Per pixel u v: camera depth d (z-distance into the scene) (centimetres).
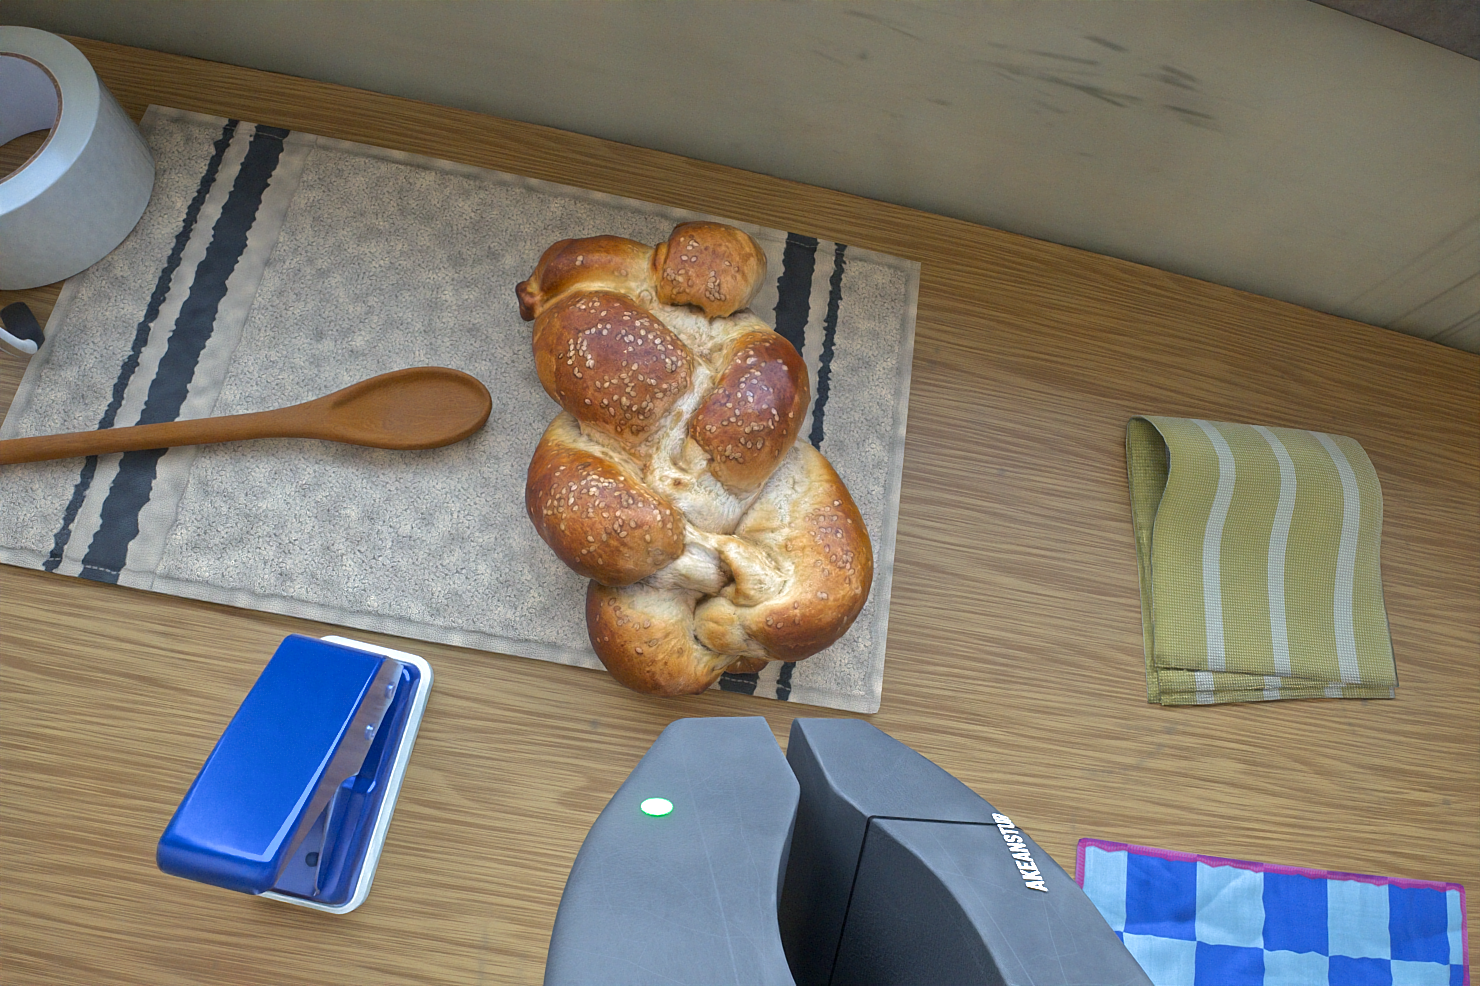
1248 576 42.7
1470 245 44.1
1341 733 41.7
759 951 8.5
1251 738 40.8
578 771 35.7
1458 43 31.2
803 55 39.8
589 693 36.7
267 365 38.3
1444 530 46.3
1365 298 50.0
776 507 34.9
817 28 38.2
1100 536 42.7
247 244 39.8
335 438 36.7
